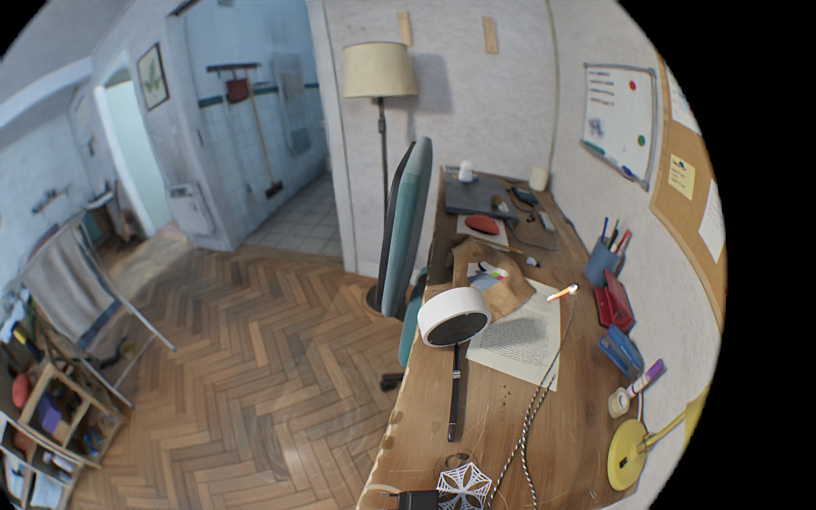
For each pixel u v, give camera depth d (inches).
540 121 24.27
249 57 61.27
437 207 25.85
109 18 21.36
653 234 6.65
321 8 24.23
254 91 69.53
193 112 50.39
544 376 9.92
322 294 59.01
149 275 77.09
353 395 39.33
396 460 8.99
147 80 42.60
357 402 38.23
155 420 36.21
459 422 9.75
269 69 72.07
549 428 7.71
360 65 22.94
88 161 87.24
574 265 15.86
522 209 24.12
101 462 25.45
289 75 78.06
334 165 45.54
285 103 82.16
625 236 10.11
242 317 56.40
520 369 10.88
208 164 61.01
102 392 37.74
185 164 61.04
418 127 35.07
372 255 57.68
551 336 11.74
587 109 12.93
